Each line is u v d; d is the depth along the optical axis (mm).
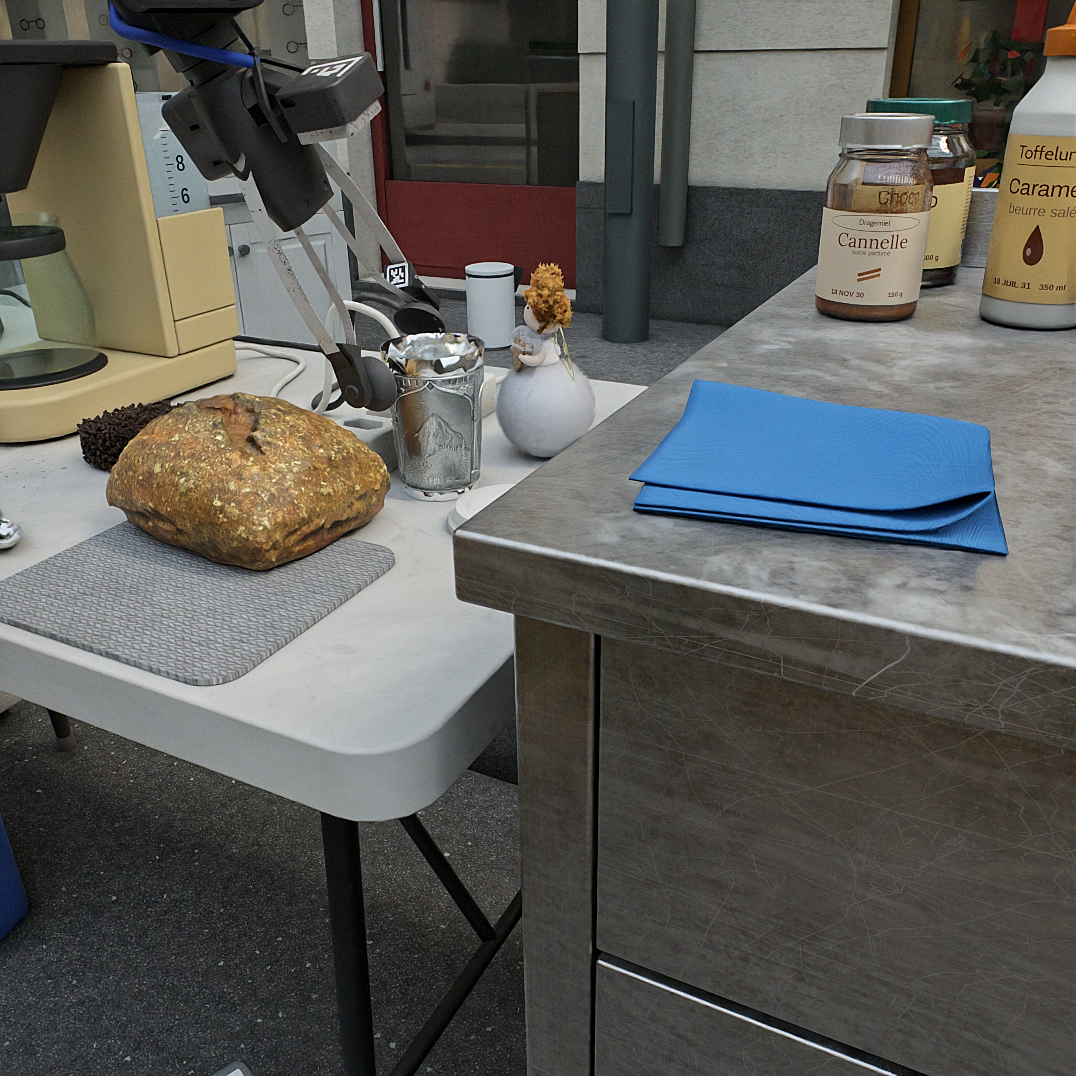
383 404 694
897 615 298
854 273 619
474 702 516
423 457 717
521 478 773
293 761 488
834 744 345
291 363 1086
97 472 799
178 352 960
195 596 599
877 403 482
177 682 522
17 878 1310
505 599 358
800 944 388
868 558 332
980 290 716
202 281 969
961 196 701
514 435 795
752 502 361
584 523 361
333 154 2974
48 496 755
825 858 366
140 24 567
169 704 518
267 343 1157
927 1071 385
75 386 872
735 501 362
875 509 347
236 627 565
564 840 426
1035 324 603
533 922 457
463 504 688
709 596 319
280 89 582
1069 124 555
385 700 505
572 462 416
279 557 620
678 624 329
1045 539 343
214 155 625
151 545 664
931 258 712
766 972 403
